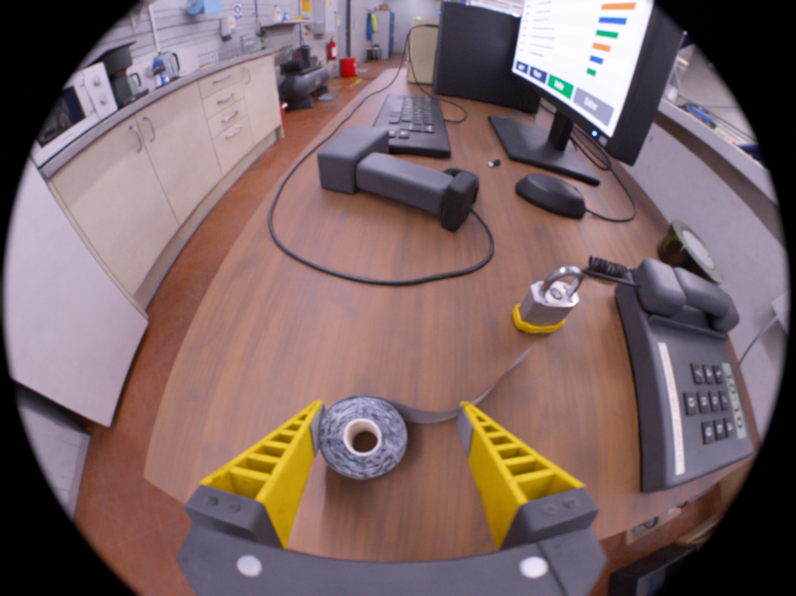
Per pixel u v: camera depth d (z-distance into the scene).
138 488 0.561
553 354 0.193
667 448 0.109
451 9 0.405
